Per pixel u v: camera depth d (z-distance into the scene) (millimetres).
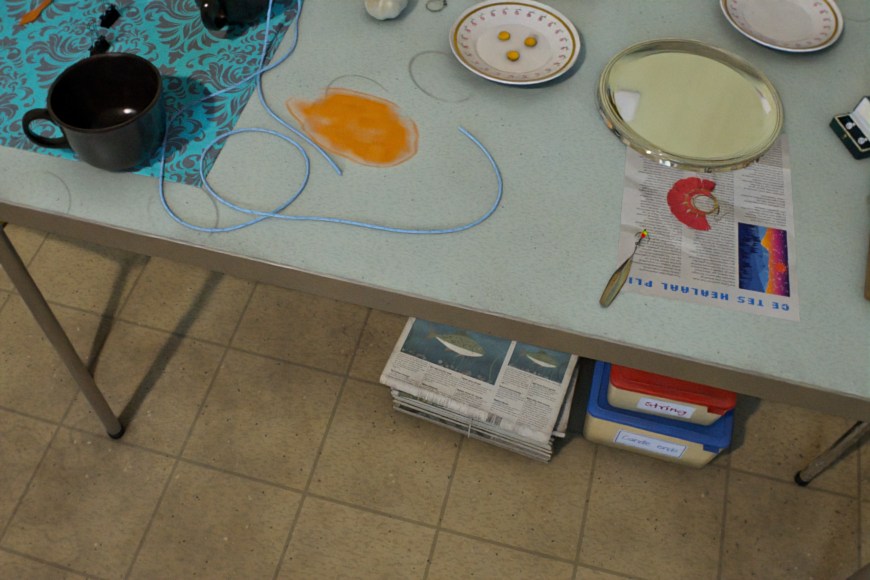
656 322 767
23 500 1439
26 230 1762
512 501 1455
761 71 956
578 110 914
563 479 1478
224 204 835
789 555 1406
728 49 976
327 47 964
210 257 814
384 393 1566
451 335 1479
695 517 1442
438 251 807
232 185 848
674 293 784
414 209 834
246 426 1525
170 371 1583
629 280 791
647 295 783
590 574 1387
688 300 780
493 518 1438
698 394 1334
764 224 831
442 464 1491
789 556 1405
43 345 1609
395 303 794
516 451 1498
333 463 1489
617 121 894
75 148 819
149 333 1628
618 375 1353
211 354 1605
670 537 1422
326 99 917
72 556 1387
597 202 843
